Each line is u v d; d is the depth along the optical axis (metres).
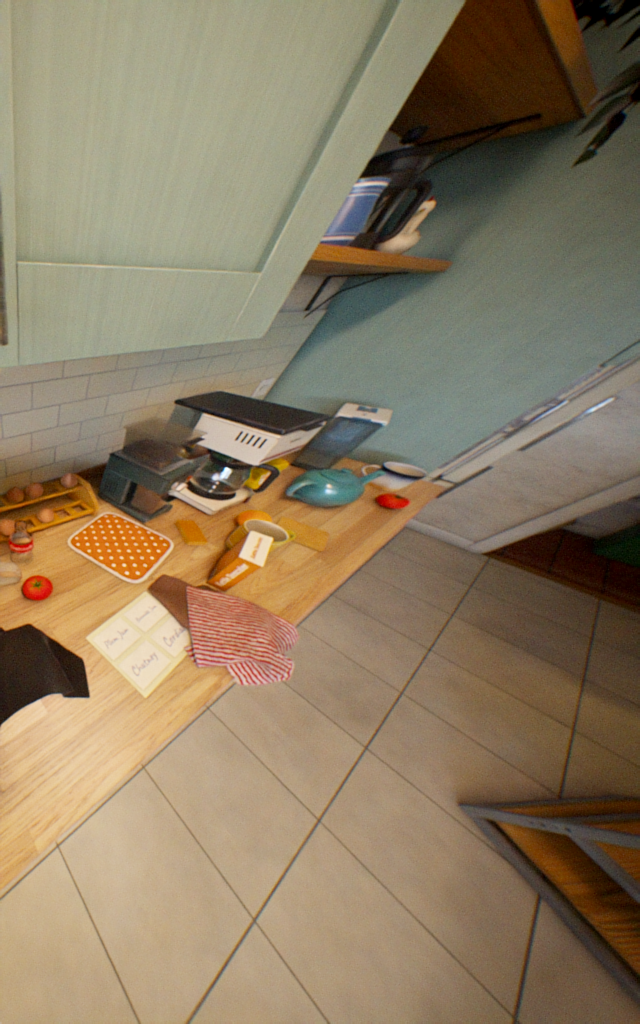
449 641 1.200
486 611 1.311
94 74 0.125
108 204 0.162
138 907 0.684
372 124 0.199
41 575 0.604
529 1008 0.583
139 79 0.133
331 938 0.649
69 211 0.156
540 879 0.699
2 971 0.621
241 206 0.203
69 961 0.629
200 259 0.217
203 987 0.604
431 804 0.817
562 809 0.773
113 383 0.679
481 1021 0.573
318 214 0.233
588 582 1.437
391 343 0.840
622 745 0.920
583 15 0.456
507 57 0.392
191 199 0.183
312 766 0.886
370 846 0.756
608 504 1.244
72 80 0.123
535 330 0.663
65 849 0.757
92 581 0.590
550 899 0.677
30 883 0.713
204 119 0.156
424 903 0.685
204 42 0.135
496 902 0.685
